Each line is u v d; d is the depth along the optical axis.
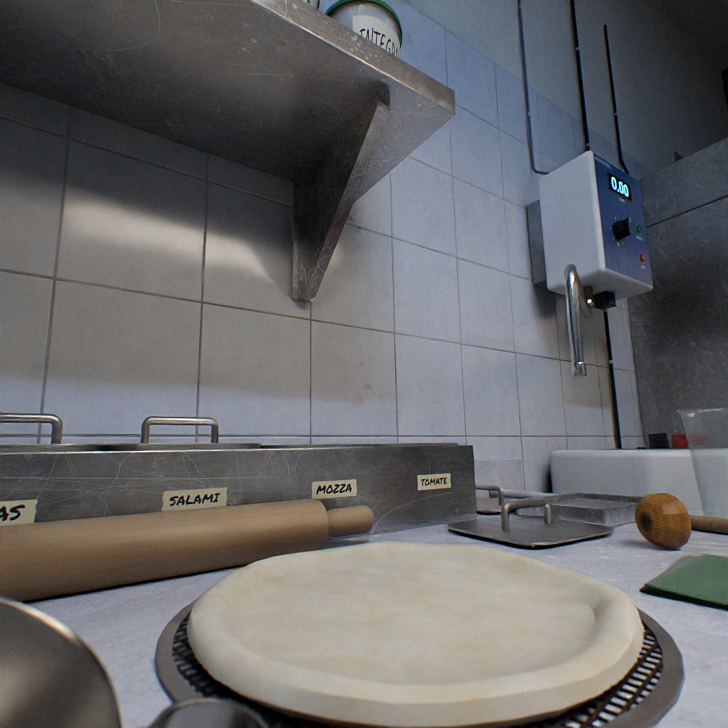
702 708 0.197
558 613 0.289
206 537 0.422
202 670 0.235
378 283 0.947
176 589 0.382
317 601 0.321
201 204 0.756
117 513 0.446
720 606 0.315
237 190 0.798
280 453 0.550
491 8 1.345
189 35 0.554
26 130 0.629
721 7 2.237
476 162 1.196
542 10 1.520
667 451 0.928
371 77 0.621
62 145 0.652
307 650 0.242
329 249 0.766
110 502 0.444
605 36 1.754
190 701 0.137
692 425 1.365
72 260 0.638
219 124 0.705
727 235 1.326
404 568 0.405
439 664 0.224
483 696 0.177
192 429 0.697
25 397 0.586
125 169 0.696
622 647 0.221
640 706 0.194
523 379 1.176
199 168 0.763
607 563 0.440
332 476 0.586
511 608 0.300
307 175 0.833
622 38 1.874
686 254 1.413
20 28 0.541
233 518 0.444
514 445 1.118
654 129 1.928
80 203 0.654
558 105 1.489
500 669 0.217
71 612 0.331
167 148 0.737
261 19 0.535
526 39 1.433
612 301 1.188
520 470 1.082
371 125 0.659
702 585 0.339
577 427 1.283
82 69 0.600
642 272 1.166
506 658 0.229
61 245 0.633
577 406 1.299
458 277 1.091
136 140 0.711
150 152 0.721
